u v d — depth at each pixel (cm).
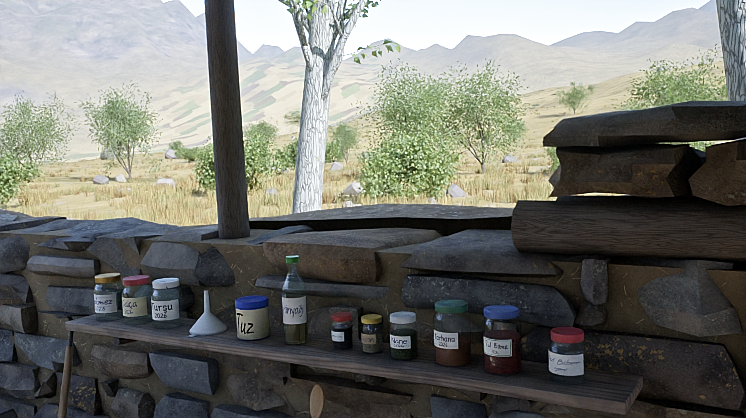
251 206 1916.6
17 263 265.4
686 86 2885.7
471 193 2209.3
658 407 153.7
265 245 205.3
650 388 154.5
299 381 203.5
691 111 146.8
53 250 257.0
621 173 151.8
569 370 147.2
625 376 151.7
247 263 212.6
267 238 217.4
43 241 259.3
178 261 221.2
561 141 164.3
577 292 164.1
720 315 147.0
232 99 223.8
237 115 225.5
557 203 165.5
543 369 157.9
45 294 261.9
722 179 144.7
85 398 251.2
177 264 220.6
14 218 314.0
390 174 2001.5
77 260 246.6
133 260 237.0
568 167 160.1
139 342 234.5
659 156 149.3
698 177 147.7
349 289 193.0
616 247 157.2
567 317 160.6
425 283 178.6
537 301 164.5
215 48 221.8
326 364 171.9
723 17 407.1
